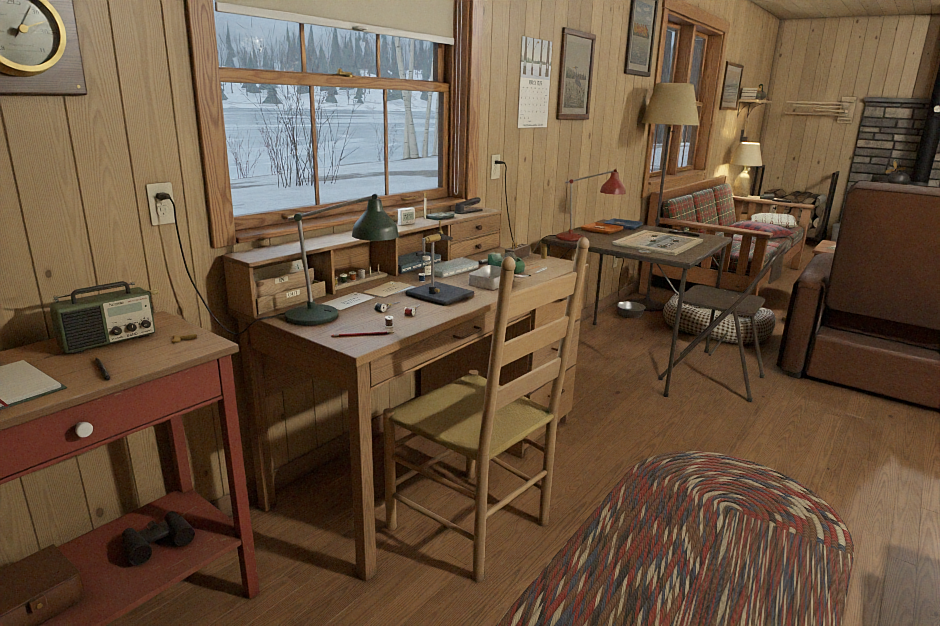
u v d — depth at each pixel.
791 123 6.703
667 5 3.996
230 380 1.503
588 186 3.699
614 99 3.724
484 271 2.245
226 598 1.719
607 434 2.656
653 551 1.946
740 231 4.096
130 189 1.576
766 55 6.384
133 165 1.568
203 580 1.781
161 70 1.570
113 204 1.550
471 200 2.608
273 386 2.026
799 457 2.512
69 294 1.402
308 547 1.931
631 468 2.405
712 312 3.501
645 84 4.040
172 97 1.610
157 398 1.359
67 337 1.370
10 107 1.327
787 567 1.887
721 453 2.529
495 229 2.688
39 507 1.566
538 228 3.327
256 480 2.074
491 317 2.026
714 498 2.222
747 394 2.987
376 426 2.585
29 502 1.543
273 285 1.889
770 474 2.378
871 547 1.990
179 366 1.368
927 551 1.974
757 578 1.840
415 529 2.029
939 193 2.628
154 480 1.817
